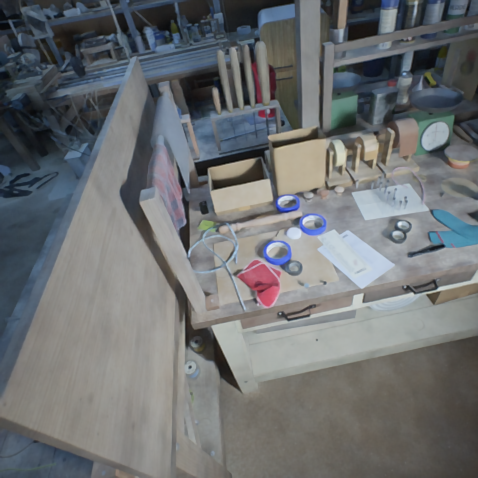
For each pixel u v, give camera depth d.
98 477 0.596
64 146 3.143
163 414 0.696
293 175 1.258
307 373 1.583
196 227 1.272
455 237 1.032
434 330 1.443
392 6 1.199
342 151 1.218
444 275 0.981
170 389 0.773
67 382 0.402
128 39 3.794
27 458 0.731
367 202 1.223
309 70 1.314
